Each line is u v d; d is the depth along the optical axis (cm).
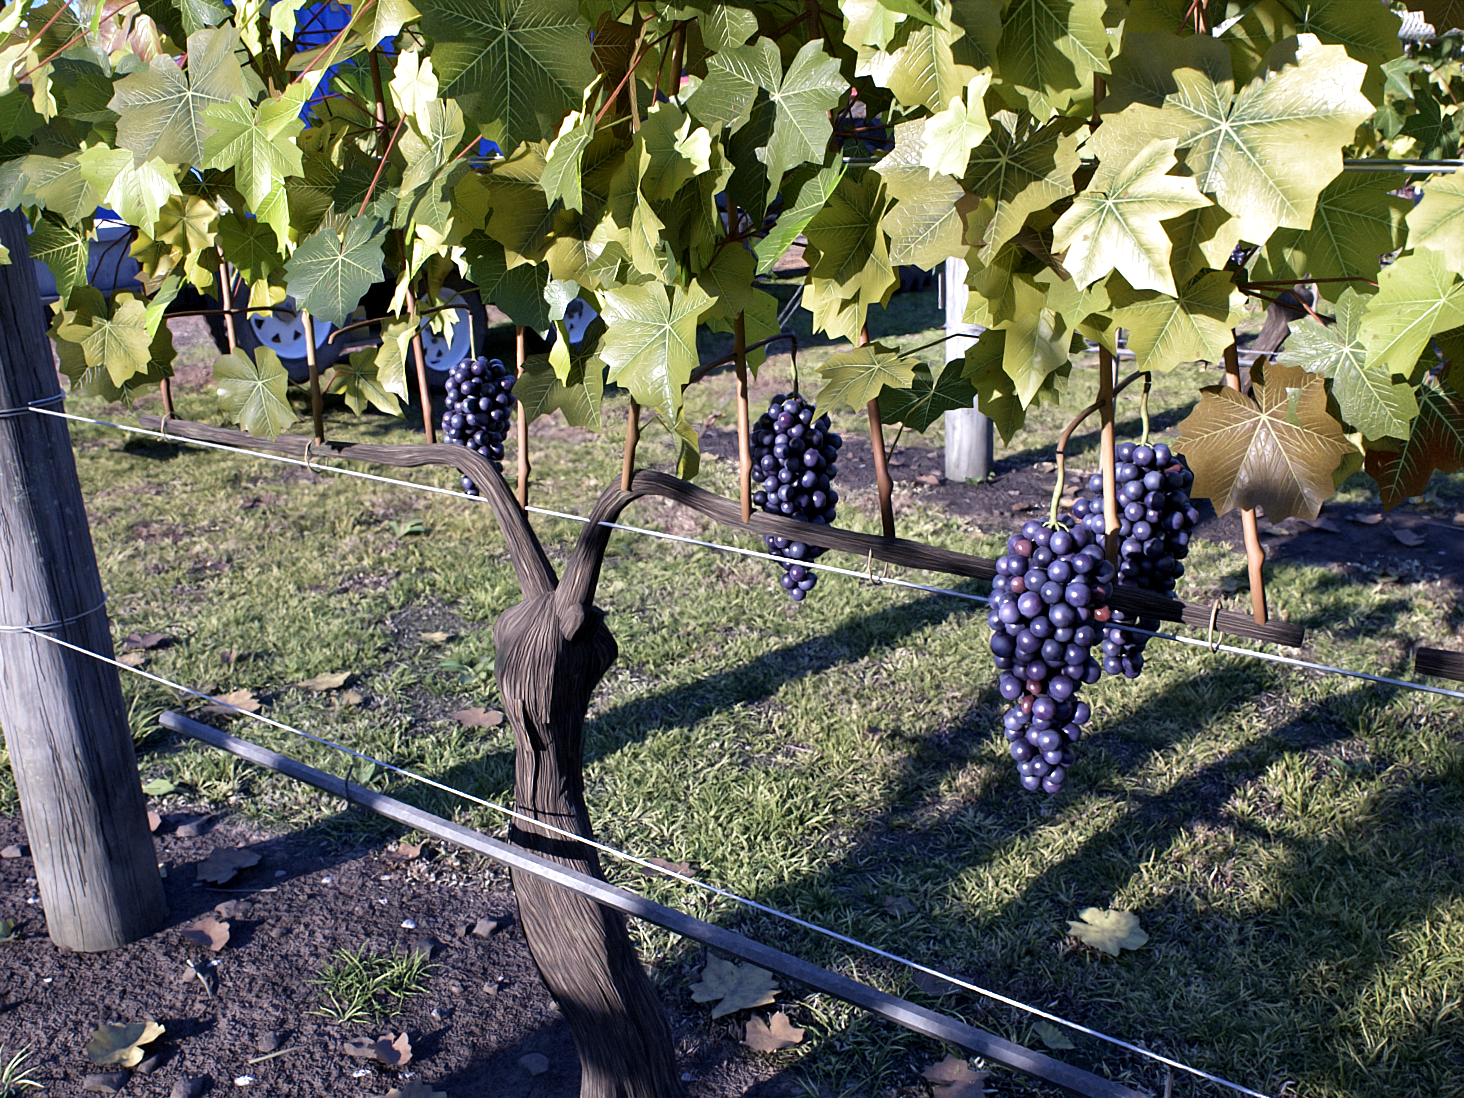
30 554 154.1
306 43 109.3
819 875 185.0
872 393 77.3
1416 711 231.8
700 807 202.8
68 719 160.1
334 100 119.1
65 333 123.8
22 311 150.0
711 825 196.4
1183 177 59.8
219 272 411.0
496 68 68.6
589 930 115.4
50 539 155.1
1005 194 65.3
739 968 161.3
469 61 67.6
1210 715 232.2
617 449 431.0
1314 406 64.0
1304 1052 148.2
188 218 106.0
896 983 160.9
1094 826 196.6
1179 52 61.7
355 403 127.3
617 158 85.3
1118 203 61.3
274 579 308.7
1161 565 84.6
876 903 178.5
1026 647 72.5
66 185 113.5
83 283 125.2
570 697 110.9
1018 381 72.0
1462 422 75.7
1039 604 71.6
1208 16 73.9
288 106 72.1
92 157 99.4
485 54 68.2
